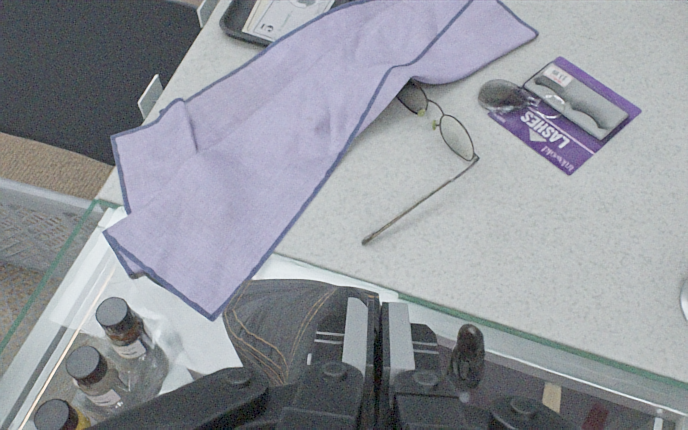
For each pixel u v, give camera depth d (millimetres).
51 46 1997
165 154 674
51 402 475
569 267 615
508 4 787
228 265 612
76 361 489
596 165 672
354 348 150
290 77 727
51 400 475
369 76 694
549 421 128
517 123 697
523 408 129
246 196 642
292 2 781
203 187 626
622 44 754
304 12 773
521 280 608
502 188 658
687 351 576
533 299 599
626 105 709
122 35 2021
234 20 767
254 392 128
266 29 759
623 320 589
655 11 780
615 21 772
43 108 1880
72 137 1830
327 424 112
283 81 725
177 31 2031
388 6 784
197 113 703
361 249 624
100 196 654
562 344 581
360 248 625
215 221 616
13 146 1821
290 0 783
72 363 489
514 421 127
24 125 1850
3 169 1783
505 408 131
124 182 660
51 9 2075
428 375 137
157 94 943
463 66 727
